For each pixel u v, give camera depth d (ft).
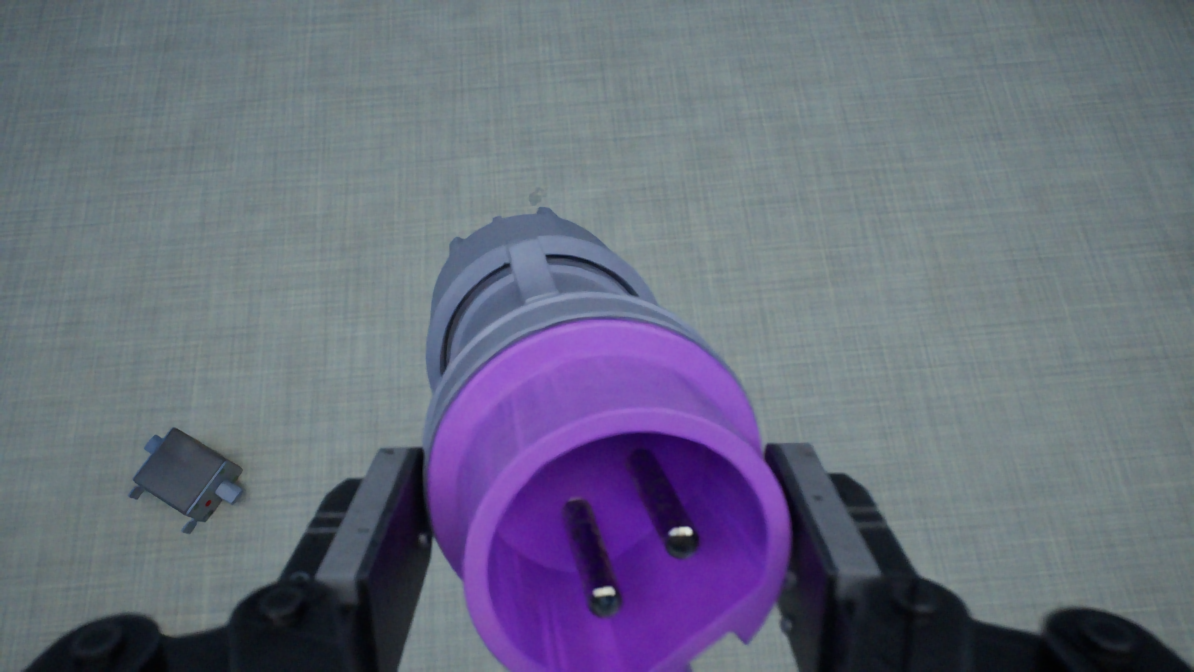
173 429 1.901
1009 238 2.132
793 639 0.387
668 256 2.142
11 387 2.056
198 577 1.865
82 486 1.954
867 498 0.406
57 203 2.260
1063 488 1.884
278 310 2.115
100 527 1.915
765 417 1.969
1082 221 2.145
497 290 0.616
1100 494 1.876
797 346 2.036
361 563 0.343
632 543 0.476
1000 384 1.983
